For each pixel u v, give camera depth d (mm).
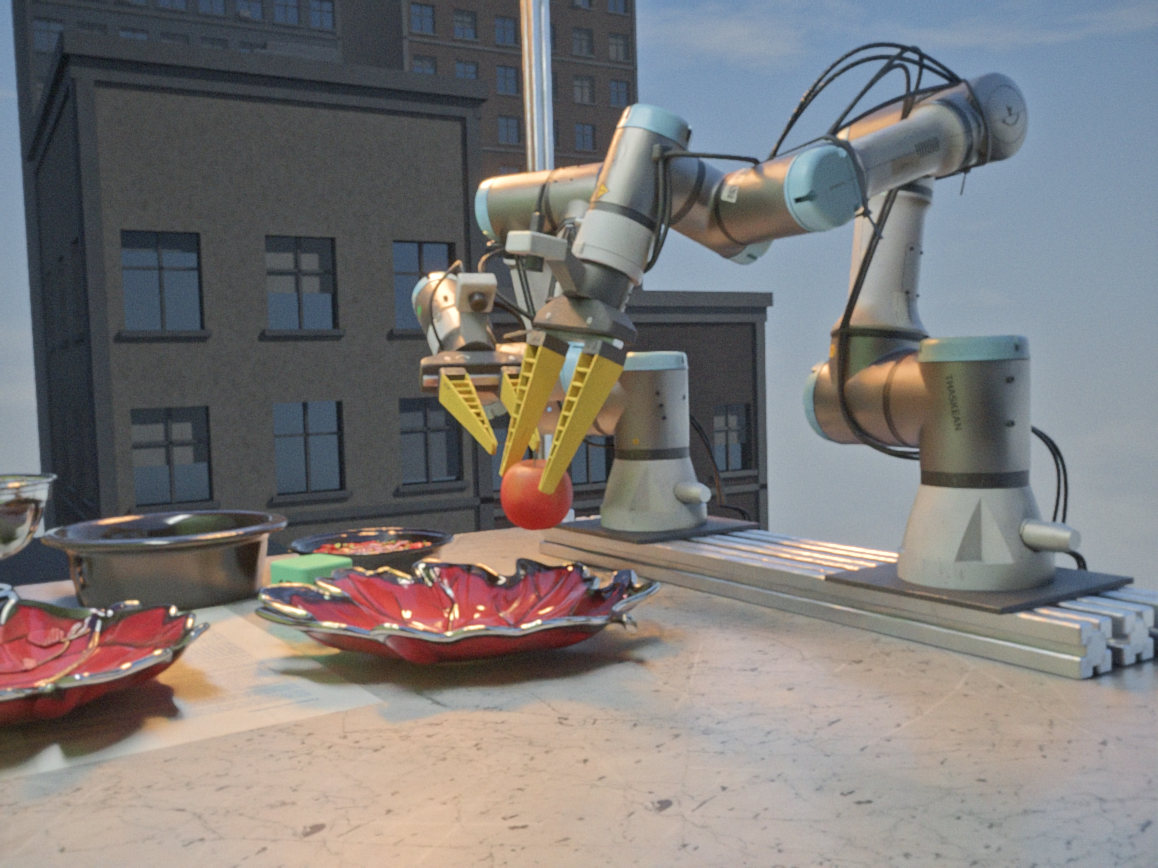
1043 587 885
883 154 874
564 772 633
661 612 1043
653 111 888
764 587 1062
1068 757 633
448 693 797
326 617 935
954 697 753
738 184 883
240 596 1150
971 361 887
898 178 891
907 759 638
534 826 558
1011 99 923
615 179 888
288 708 771
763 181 853
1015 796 579
